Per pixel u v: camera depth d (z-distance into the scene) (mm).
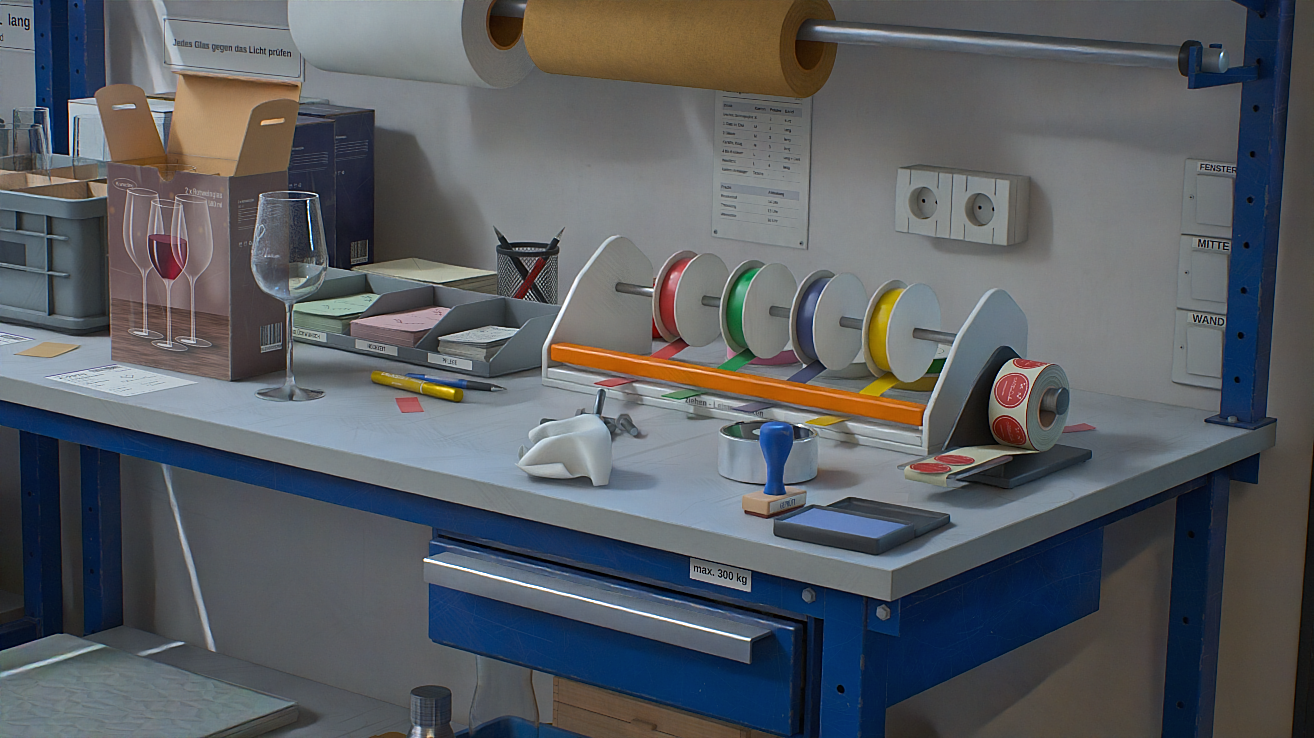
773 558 2369
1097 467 2686
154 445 2900
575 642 2554
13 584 4386
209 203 2974
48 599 4204
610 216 3490
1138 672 3106
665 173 3424
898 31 2930
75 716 3631
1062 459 2666
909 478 2542
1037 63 3067
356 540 3874
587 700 3214
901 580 2308
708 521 2443
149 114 3130
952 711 3275
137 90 3124
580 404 2925
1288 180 2899
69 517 4271
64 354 3134
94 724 3601
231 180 2955
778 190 3314
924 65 3161
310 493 2761
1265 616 2994
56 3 4009
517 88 3556
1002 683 3224
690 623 2422
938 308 2884
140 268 3053
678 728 3128
